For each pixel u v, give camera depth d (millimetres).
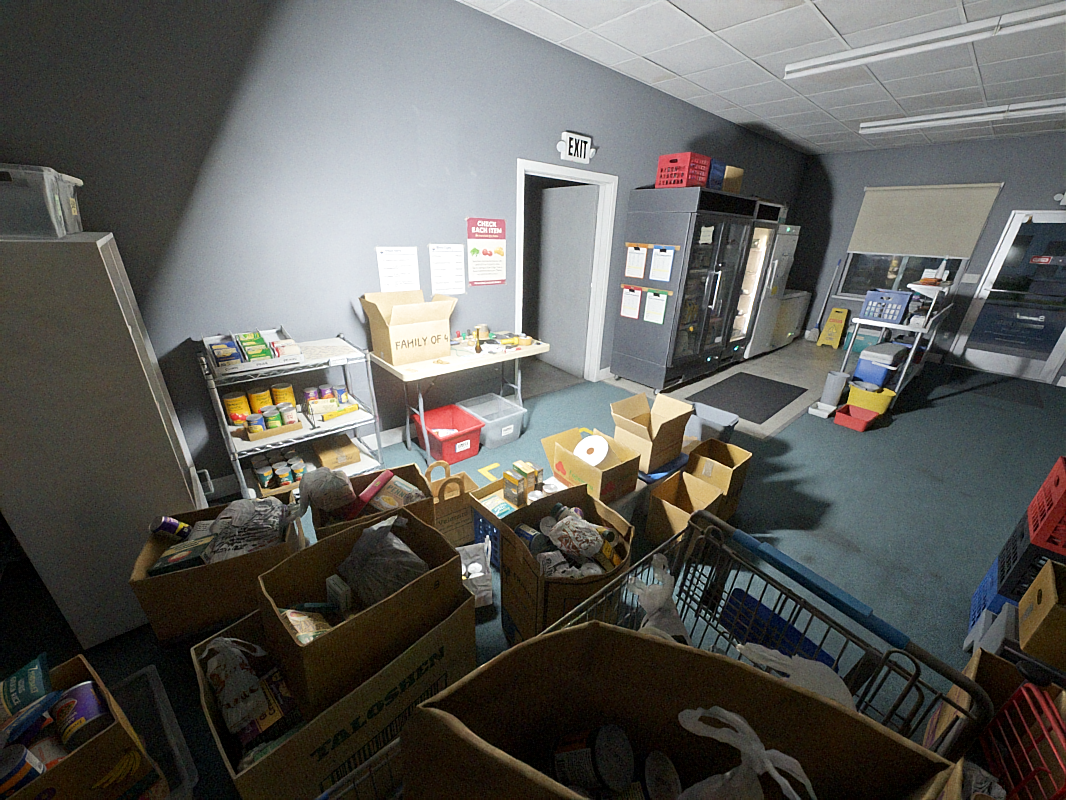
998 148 5159
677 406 2570
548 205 4616
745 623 910
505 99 2924
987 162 5252
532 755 715
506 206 3207
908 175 5815
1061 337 5203
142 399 1438
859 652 1725
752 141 5349
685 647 541
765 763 454
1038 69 3136
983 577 2146
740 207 4046
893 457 3315
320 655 956
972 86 3526
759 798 476
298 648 929
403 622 1128
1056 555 1544
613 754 597
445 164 2787
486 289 3328
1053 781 1025
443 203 2863
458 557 1248
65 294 1243
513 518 1602
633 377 4486
